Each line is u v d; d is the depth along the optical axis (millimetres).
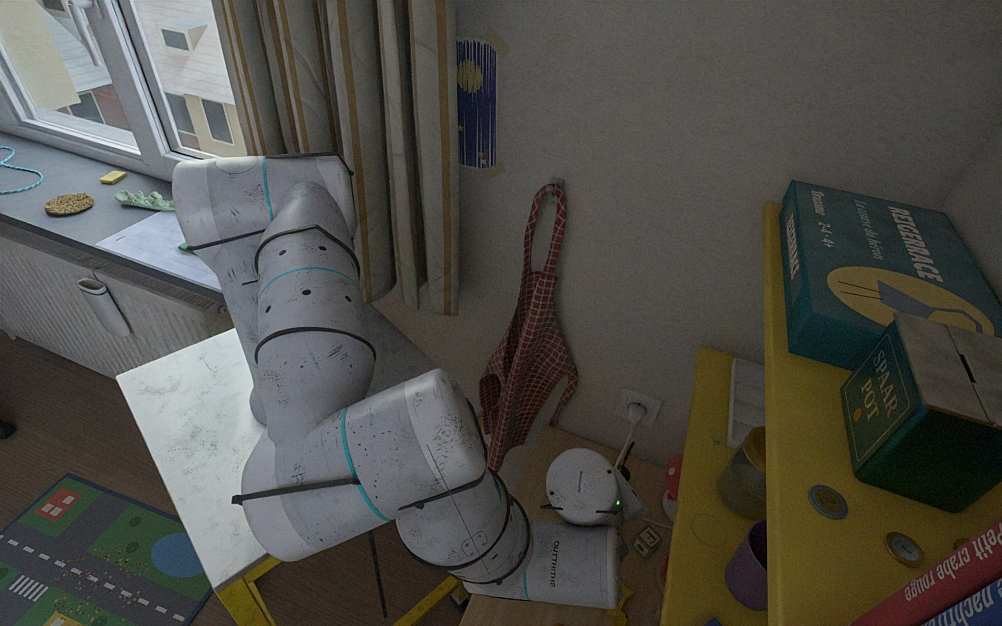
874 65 608
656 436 1115
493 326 1110
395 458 374
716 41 654
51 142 1546
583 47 718
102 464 1711
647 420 1083
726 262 822
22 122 1564
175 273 1121
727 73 670
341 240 565
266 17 741
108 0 1134
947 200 654
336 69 720
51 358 2049
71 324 1678
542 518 1042
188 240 597
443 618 1426
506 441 1155
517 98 797
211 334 1349
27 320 1798
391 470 374
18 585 1409
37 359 2040
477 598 916
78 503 1596
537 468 1131
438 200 831
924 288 489
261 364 442
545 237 926
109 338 1616
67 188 1367
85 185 1386
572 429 1210
